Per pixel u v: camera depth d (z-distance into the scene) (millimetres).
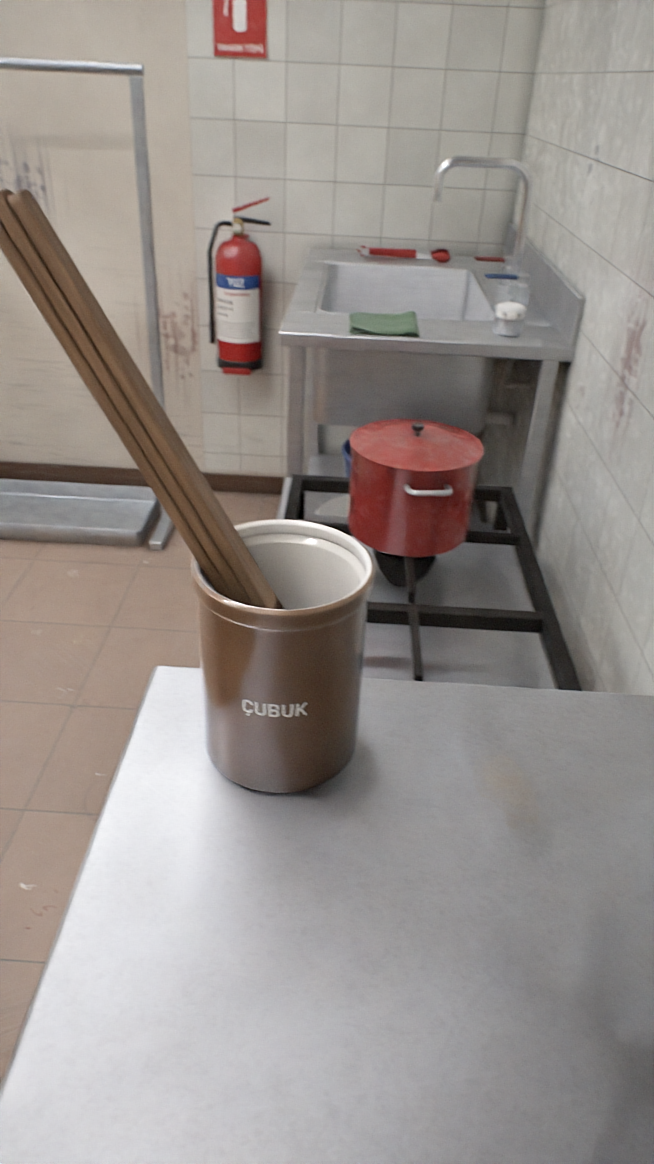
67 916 498
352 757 623
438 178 1963
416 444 1412
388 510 1406
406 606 1348
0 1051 1276
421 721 662
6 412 2883
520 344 1703
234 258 2416
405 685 700
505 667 1374
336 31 2251
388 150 2397
